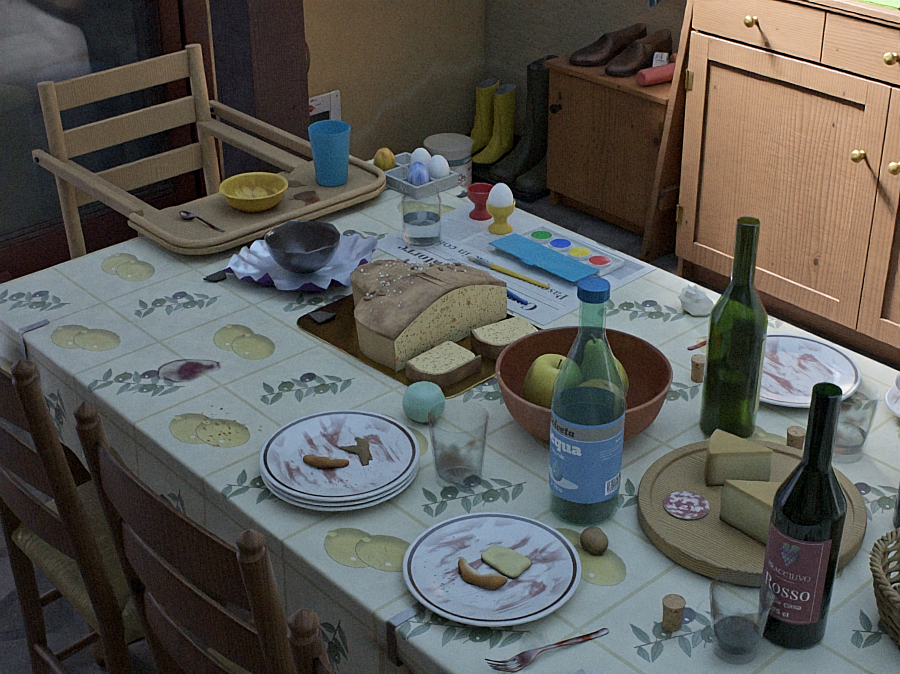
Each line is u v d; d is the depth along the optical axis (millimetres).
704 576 1491
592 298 1451
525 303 2056
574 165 4102
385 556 1531
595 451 1518
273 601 1365
